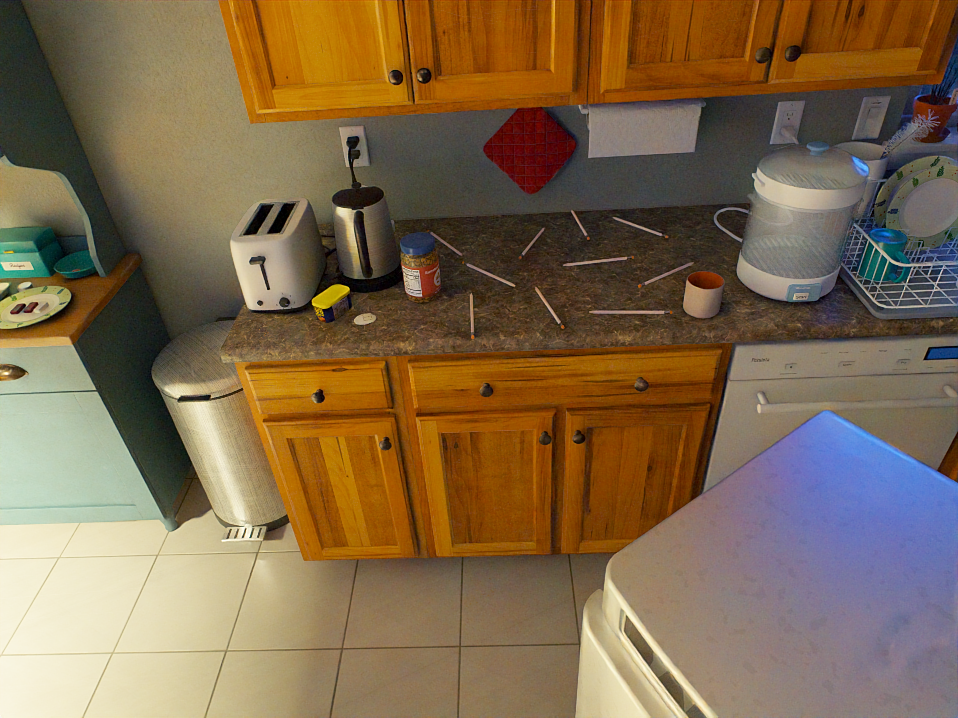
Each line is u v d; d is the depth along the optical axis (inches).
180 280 83.60
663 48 54.81
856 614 33.38
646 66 55.47
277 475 69.96
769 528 37.79
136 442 79.30
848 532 37.25
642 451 66.33
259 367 60.74
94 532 89.51
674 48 54.80
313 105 57.72
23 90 64.13
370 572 81.84
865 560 35.78
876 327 56.41
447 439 65.69
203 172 74.94
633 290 62.72
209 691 71.21
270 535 87.32
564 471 68.31
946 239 62.71
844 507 38.63
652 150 68.11
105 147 73.35
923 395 61.97
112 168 74.80
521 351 59.61
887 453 41.71
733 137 71.71
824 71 55.45
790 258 61.97
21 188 76.41
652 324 58.16
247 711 69.28
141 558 85.63
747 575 35.50
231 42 55.47
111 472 80.47
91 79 68.99
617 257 67.86
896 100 69.13
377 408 62.93
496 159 72.94
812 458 41.76
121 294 77.40
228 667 73.22
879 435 65.14
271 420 64.68
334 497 71.18
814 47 54.61
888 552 36.08
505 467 68.00
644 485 69.35
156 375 75.16
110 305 75.13
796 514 38.44
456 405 62.56
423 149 72.98
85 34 66.37
